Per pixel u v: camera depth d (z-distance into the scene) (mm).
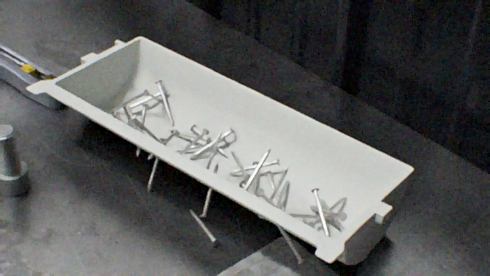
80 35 1025
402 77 928
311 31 1007
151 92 909
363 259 744
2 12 1062
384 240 771
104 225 778
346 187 794
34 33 1026
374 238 750
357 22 932
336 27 974
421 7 869
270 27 1058
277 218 698
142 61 917
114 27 1041
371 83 971
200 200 806
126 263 742
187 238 767
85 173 832
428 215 797
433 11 864
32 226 774
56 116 901
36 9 1069
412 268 745
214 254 753
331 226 778
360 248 725
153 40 1020
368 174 783
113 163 845
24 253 748
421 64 905
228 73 970
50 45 1007
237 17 1097
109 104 912
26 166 807
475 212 802
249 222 785
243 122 853
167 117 890
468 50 851
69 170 835
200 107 879
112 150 860
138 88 917
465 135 900
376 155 776
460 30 849
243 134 852
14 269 734
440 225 787
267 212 703
